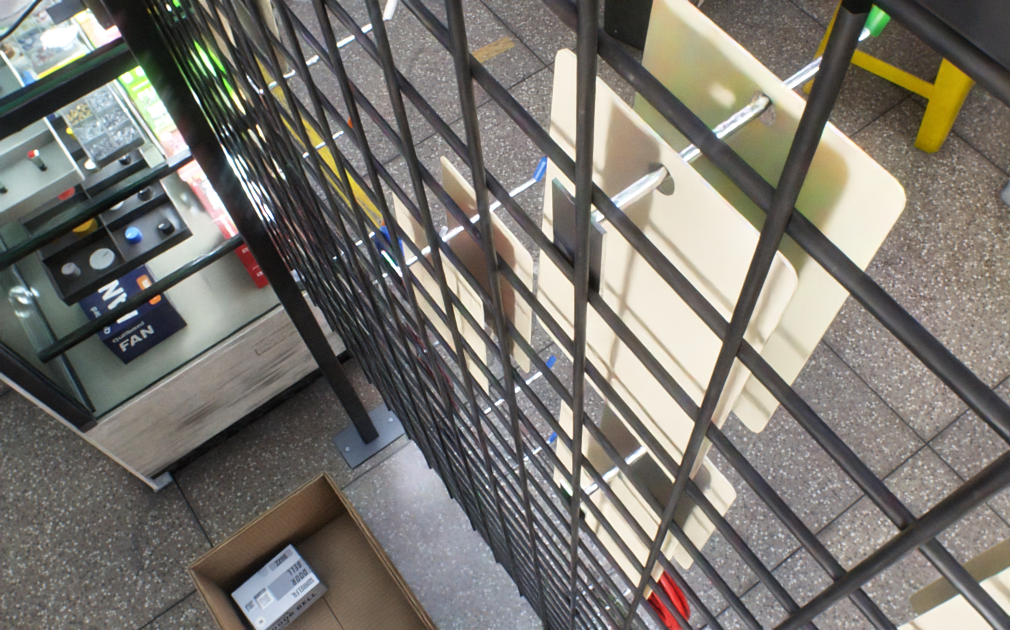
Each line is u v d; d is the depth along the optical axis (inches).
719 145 6.19
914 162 79.18
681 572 64.40
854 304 73.24
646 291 11.78
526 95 85.05
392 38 89.30
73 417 56.31
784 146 10.38
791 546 64.79
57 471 70.55
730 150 6.19
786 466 67.47
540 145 8.79
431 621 59.96
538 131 8.80
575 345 11.09
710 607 63.21
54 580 66.67
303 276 47.39
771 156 10.67
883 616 8.48
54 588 66.40
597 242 9.38
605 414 22.87
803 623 9.82
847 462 7.16
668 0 10.77
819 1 88.37
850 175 9.72
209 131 37.28
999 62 3.65
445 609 64.15
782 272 9.07
